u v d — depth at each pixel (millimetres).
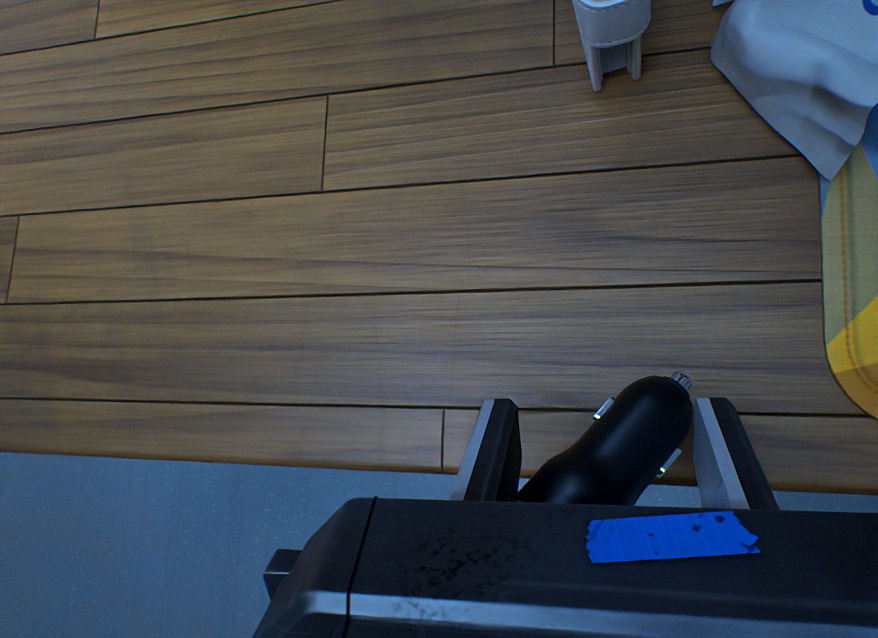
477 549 106
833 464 213
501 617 95
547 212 253
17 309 318
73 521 1354
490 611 95
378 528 113
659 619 90
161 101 315
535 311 248
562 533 107
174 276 296
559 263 249
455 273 259
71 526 1354
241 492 1262
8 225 329
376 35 288
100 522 1336
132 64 324
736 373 225
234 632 1216
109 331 300
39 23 347
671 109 247
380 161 277
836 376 214
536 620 94
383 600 99
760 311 226
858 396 212
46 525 1371
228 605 1229
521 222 255
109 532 1327
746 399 223
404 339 260
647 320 236
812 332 221
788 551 97
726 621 88
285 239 283
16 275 322
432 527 112
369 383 261
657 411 167
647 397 169
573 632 92
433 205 267
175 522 1289
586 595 95
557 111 259
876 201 220
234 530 1252
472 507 115
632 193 246
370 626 98
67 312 309
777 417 219
